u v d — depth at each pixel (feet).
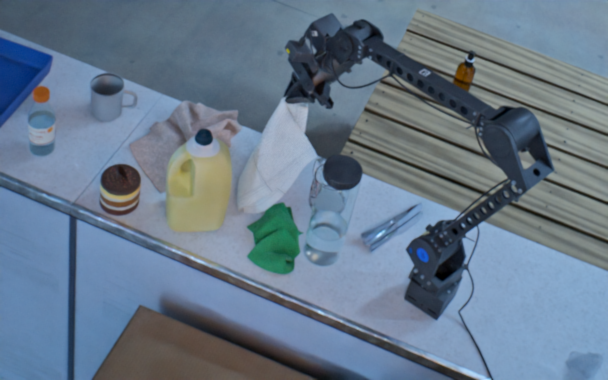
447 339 6.687
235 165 7.536
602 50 14.534
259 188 7.022
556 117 10.295
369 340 6.642
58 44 12.427
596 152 9.929
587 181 9.581
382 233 7.269
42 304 7.850
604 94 10.675
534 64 10.848
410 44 10.705
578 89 10.656
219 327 7.212
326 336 6.843
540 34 14.548
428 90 6.138
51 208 7.093
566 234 8.992
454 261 6.787
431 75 6.156
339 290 6.829
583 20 15.039
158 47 12.739
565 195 9.376
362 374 6.946
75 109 7.668
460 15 14.535
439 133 9.707
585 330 6.964
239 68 12.724
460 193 9.136
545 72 10.776
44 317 7.948
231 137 7.743
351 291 6.841
